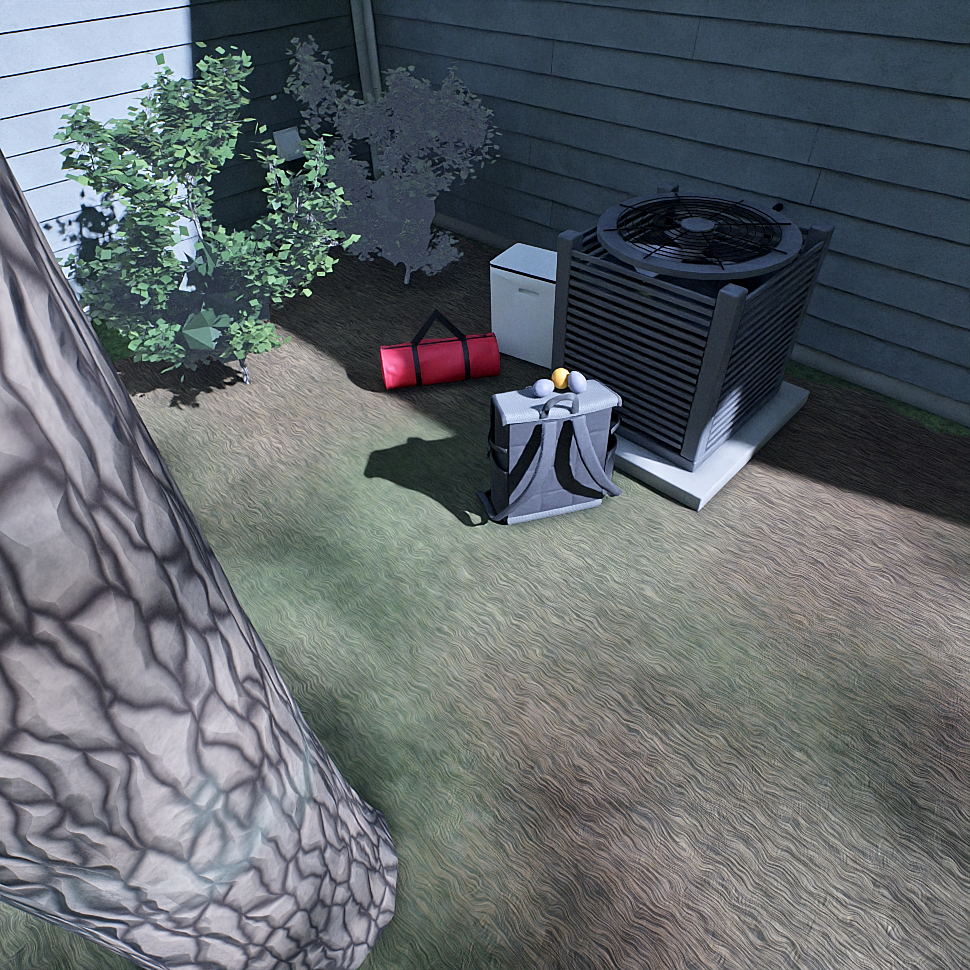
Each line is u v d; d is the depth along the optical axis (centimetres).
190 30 334.7
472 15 343.5
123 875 75.0
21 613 49.6
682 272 213.3
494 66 351.1
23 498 47.0
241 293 269.7
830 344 301.1
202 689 72.4
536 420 210.3
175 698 68.6
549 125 345.6
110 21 310.0
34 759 57.2
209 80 250.4
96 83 316.9
